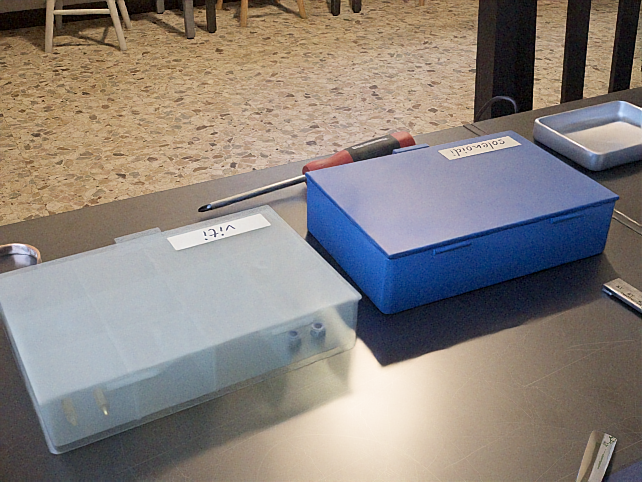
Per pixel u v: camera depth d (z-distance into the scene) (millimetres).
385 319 539
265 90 2978
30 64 3186
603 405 471
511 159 636
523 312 548
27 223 640
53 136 2610
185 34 3481
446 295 556
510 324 536
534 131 782
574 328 533
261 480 420
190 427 452
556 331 530
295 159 2487
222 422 456
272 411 464
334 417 460
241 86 3010
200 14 3799
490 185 598
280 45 3424
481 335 526
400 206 569
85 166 2429
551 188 595
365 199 577
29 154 2495
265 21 3716
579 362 504
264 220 565
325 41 3477
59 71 3123
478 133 800
